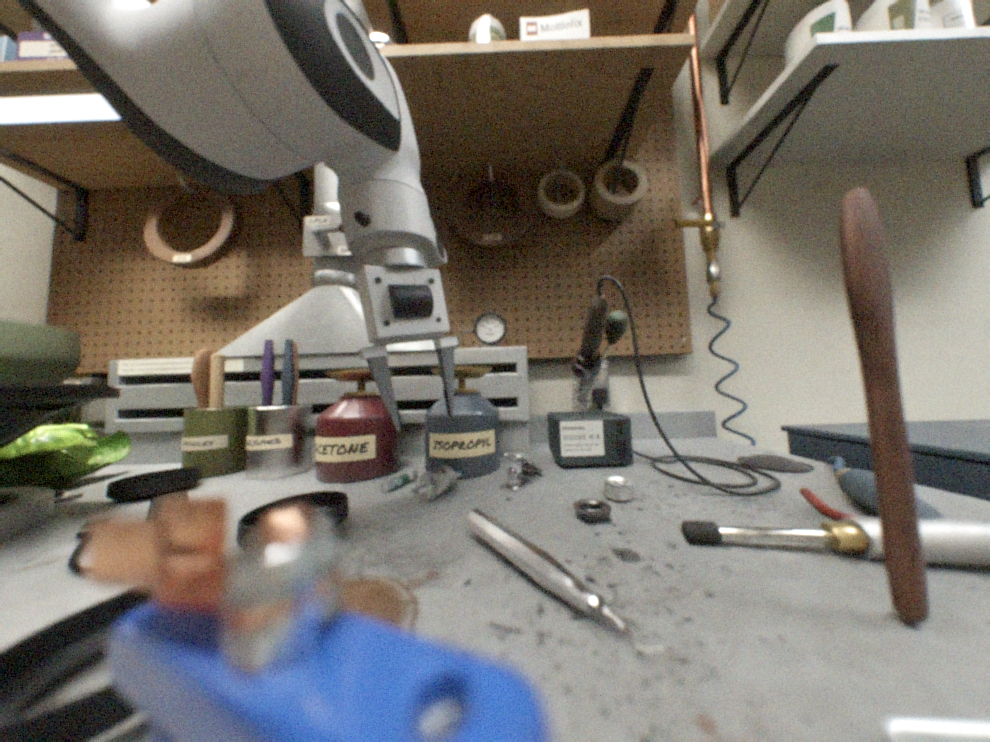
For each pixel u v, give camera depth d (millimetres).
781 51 699
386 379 280
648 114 527
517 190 585
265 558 53
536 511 268
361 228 251
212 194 599
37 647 115
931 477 341
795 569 174
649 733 95
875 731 93
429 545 215
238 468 440
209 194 599
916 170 686
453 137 561
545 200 602
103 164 599
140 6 176
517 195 585
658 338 631
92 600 167
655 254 645
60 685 114
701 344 660
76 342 530
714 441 559
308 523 61
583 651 125
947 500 263
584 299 639
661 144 664
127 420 515
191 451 410
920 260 669
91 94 452
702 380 654
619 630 135
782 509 255
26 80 439
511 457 347
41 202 700
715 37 666
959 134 615
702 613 143
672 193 655
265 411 404
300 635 54
